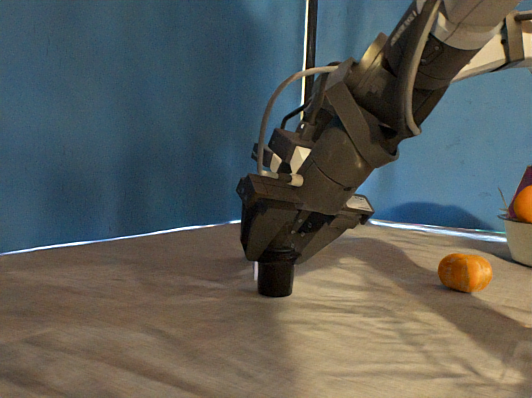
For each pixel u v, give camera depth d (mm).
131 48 841
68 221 781
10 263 628
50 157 746
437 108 1170
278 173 442
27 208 718
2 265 615
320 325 429
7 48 666
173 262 668
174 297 500
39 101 719
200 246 799
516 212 706
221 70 1039
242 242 519
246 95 1136
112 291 514
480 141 1127
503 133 1097
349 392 305
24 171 707
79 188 788
